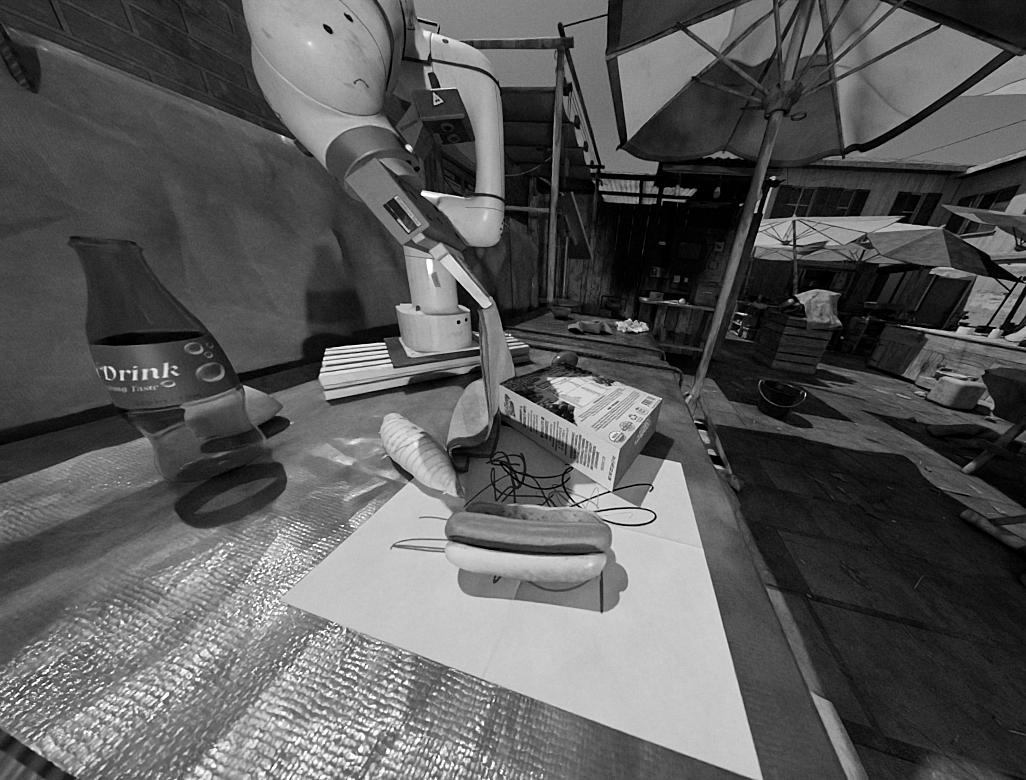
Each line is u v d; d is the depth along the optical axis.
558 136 1.464
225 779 0.098
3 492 0.189
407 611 0.152
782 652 0.152
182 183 0.340
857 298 7.765
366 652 0.135
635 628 0.156
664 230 2.918
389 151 0.217
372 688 0.124
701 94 1.242
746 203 1.058
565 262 2.769
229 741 0.106
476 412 0.349
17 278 0.254
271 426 0.291
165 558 0.163
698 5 0.829
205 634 0.134
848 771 0.525
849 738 0.565
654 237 2.962
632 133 1.406
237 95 0.876
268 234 0.435
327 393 0.348
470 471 0.260
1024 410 1.574
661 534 0.216
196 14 0.774
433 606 0.156
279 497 0.212
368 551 0.180
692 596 0.175
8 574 0.146
